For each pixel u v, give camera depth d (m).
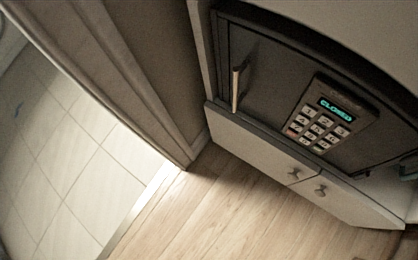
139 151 0.805
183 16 0.297
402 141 0.189
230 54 0.293
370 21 0.099
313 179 0.430
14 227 0.714
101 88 0.234
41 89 1.022
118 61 0.226
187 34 0.335
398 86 0.168
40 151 0.862
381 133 0.211
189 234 0.674
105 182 0.771
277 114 0.358
